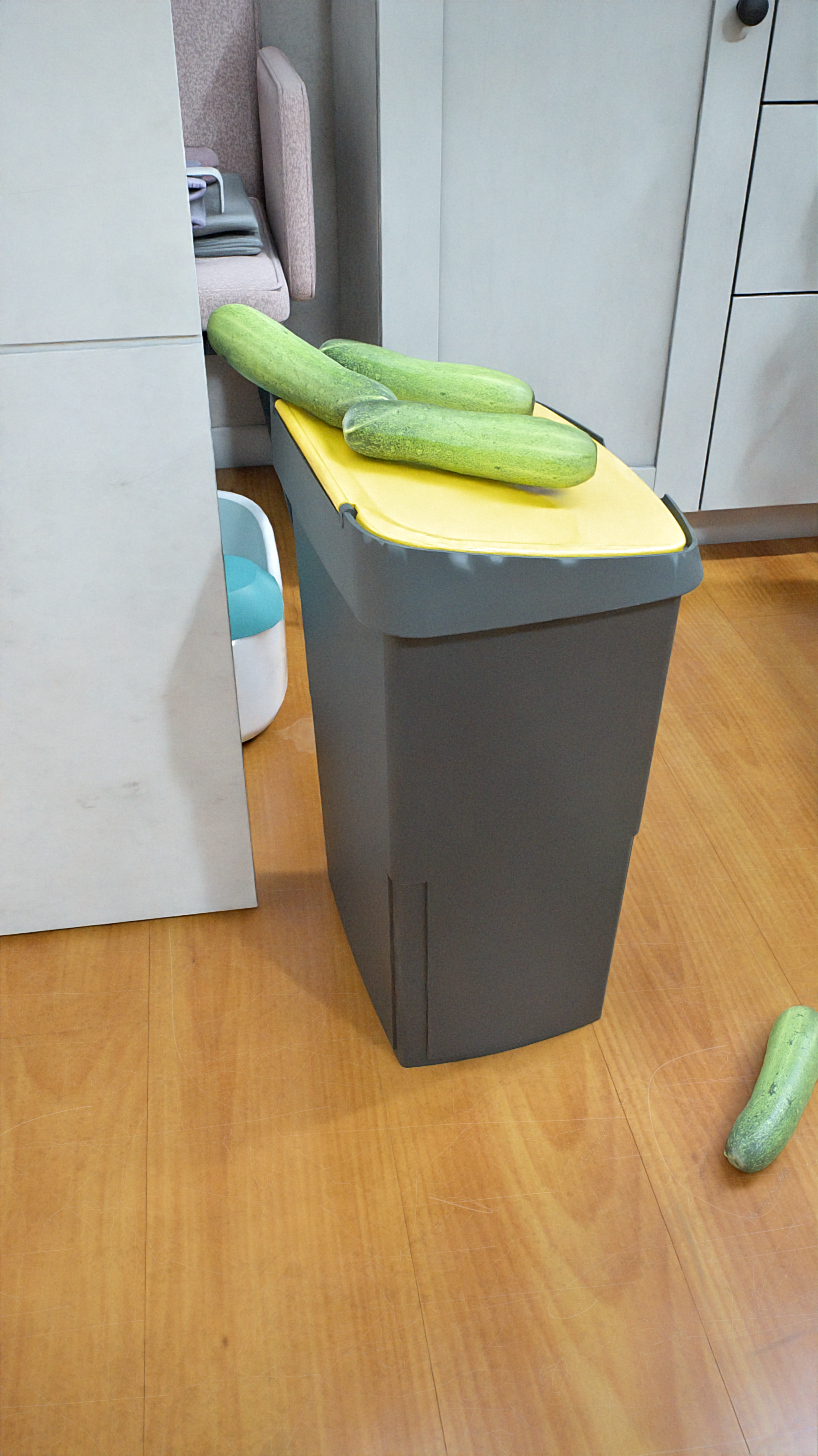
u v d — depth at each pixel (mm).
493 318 1480
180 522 902
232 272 1320
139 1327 818
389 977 944
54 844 1059
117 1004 1054
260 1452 752
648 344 1532
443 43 1295
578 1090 980
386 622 712
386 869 867
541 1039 1020
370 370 872
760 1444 756
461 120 1343
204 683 988
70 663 957
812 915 1146
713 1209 892
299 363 832
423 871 852
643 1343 810
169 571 924
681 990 1068
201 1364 798
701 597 1651
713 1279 847
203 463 878
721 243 1464
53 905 1099
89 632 943
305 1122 954
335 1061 1004
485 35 1297
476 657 747
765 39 1337
